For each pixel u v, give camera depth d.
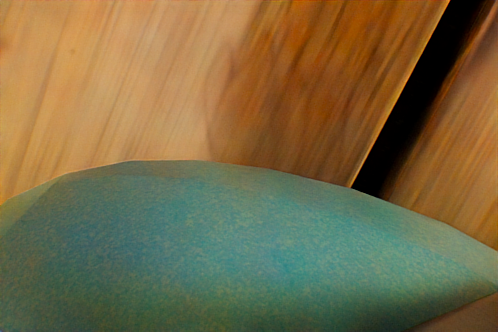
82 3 0.119
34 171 0.128
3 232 0.092
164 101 0.121
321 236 0.088
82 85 0.123
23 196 0.097
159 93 0.121
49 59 0.122
